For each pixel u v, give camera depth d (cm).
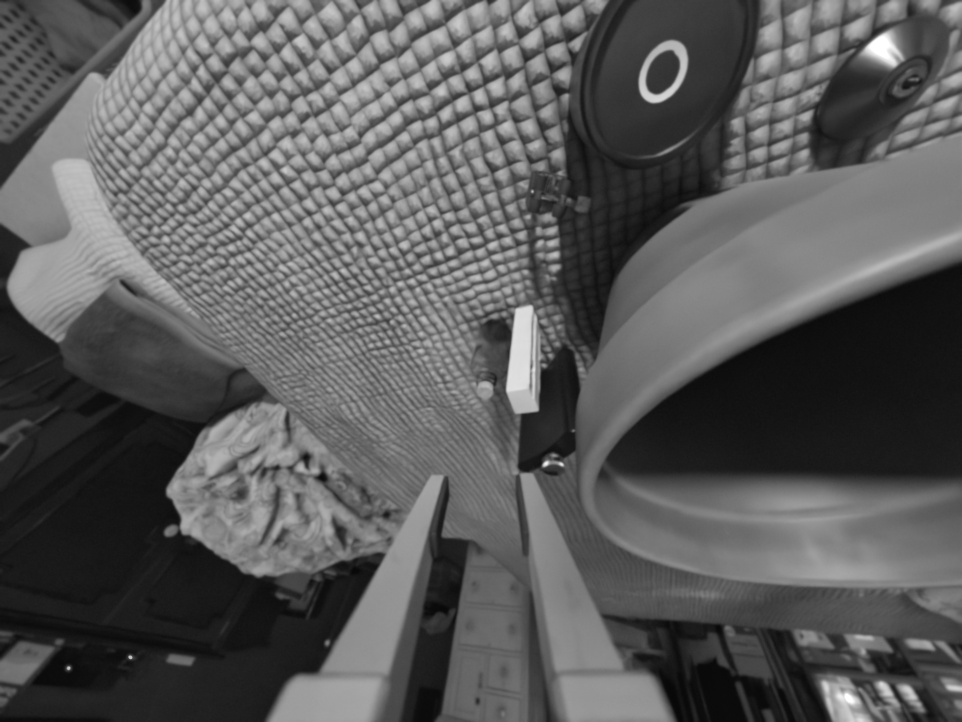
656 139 15.4
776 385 24.6
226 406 61.3
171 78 22.6
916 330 18.1
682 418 26.1
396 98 21.4
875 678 183.2
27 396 145.5
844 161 20.6
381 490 66.3
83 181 39.0
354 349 39.7
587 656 6.1
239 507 60.6
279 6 19.2
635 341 11.3
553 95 20.4
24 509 100.3
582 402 14.9
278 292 34.5
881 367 19.8
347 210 27.4
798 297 7.0
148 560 123.2
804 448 21.9
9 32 63.4
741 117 19.8
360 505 76.0
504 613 205.4
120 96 24.4
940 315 17.0
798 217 8.6
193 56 21.5
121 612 114.3
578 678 5.6
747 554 20.1
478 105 21.4
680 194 23.2
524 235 27.0
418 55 19.9
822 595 77.3
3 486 135.2
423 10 18.6
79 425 158.0
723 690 212.3
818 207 8.3
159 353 47.7
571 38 18.5
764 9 16.9
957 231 5.7
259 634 210.8
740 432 24.5
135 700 156.3
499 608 208.6
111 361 49.1
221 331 40.2
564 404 28.4
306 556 70.0
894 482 18.4
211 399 56.3
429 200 25.8
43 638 101.7
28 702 130.3
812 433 22.0
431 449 54.2
